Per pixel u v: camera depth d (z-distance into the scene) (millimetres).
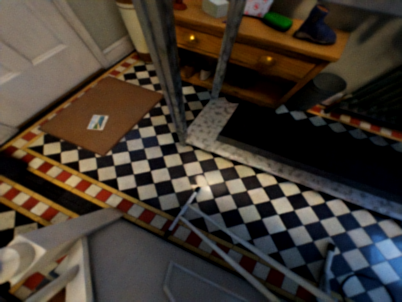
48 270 656
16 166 785
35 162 853
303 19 708
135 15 867
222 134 686
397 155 668
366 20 630
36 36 775
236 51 750
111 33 1066
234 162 887
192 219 758
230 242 719
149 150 903
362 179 617
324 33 586
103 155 877
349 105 924
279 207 791
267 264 687
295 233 743
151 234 715
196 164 875
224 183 834
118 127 953
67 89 1041
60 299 437
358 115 1058
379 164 647
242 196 808
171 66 277
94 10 904
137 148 907
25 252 337
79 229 487
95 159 870
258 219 764
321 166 636
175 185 823
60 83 983
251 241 723
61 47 881
